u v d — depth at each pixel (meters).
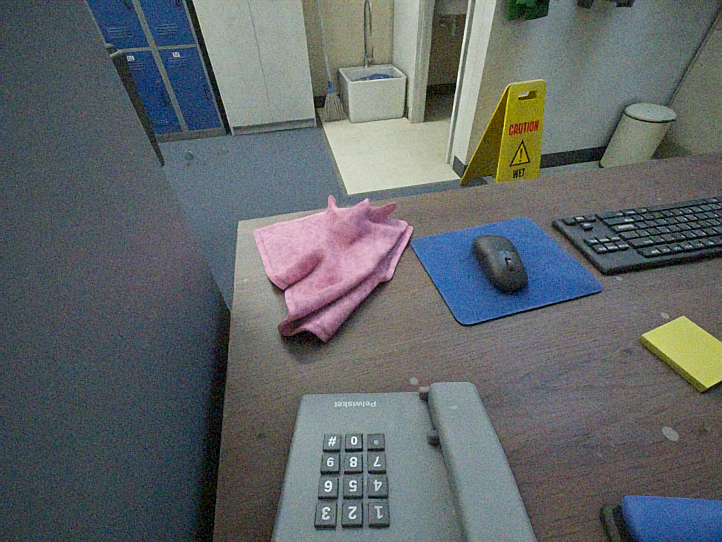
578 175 0.722
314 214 0.637
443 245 0.561
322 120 3.001
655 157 2.307
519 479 0.317
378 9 2.826
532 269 0.513
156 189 0.386
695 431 0.343
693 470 0.318
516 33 1.661
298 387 0.390
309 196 2.080
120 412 0.254
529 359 0.407
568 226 0.573
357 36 2.923
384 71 3.027
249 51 2.417
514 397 0.374
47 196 0.219
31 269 0.197
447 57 3.191
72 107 0.261
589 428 0.348
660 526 0.253
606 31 1.747
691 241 0.527
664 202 0.639
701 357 0.391
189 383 0.384
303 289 0.480
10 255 0.185
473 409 0.298
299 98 2.695
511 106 1.630
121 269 0.288
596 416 0.356
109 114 0.313
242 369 0.409
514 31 1.653
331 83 2.846
